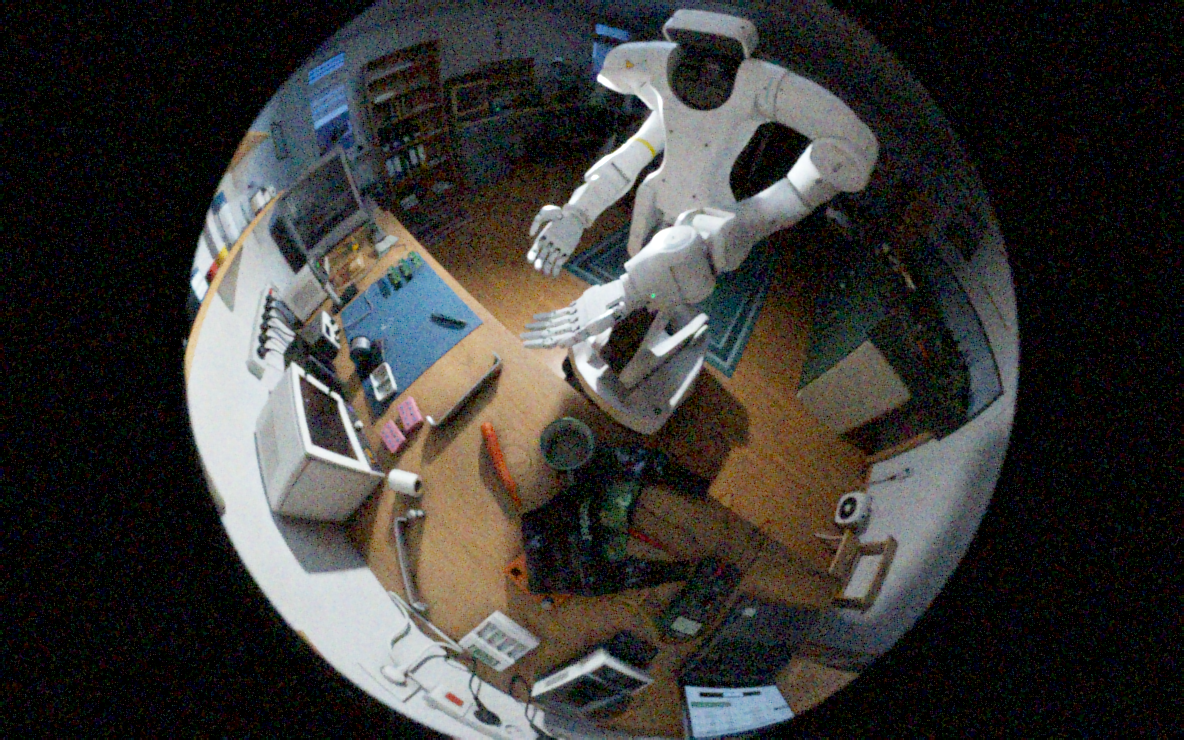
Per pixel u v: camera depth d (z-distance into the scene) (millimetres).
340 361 471
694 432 1241
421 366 496
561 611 283
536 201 2282
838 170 186
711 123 268
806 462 1157
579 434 441
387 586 230
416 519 334
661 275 321
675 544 365
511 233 1965
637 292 346
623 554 338
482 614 255
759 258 2128
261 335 231
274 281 366
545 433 371
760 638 210
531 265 1765
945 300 688
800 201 370
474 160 2108
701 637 247
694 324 1014
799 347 1607
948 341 574
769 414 1315
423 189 2279
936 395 490
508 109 2059
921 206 847
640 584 304
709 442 1217
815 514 977
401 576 256
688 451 1188
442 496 369
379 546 278
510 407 477
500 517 368
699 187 380
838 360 1010
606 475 397
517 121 2547
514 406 479
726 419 1287
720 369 1442
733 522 385
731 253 319
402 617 188
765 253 2201
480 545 334
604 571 297
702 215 343
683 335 970
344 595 116
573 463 429
